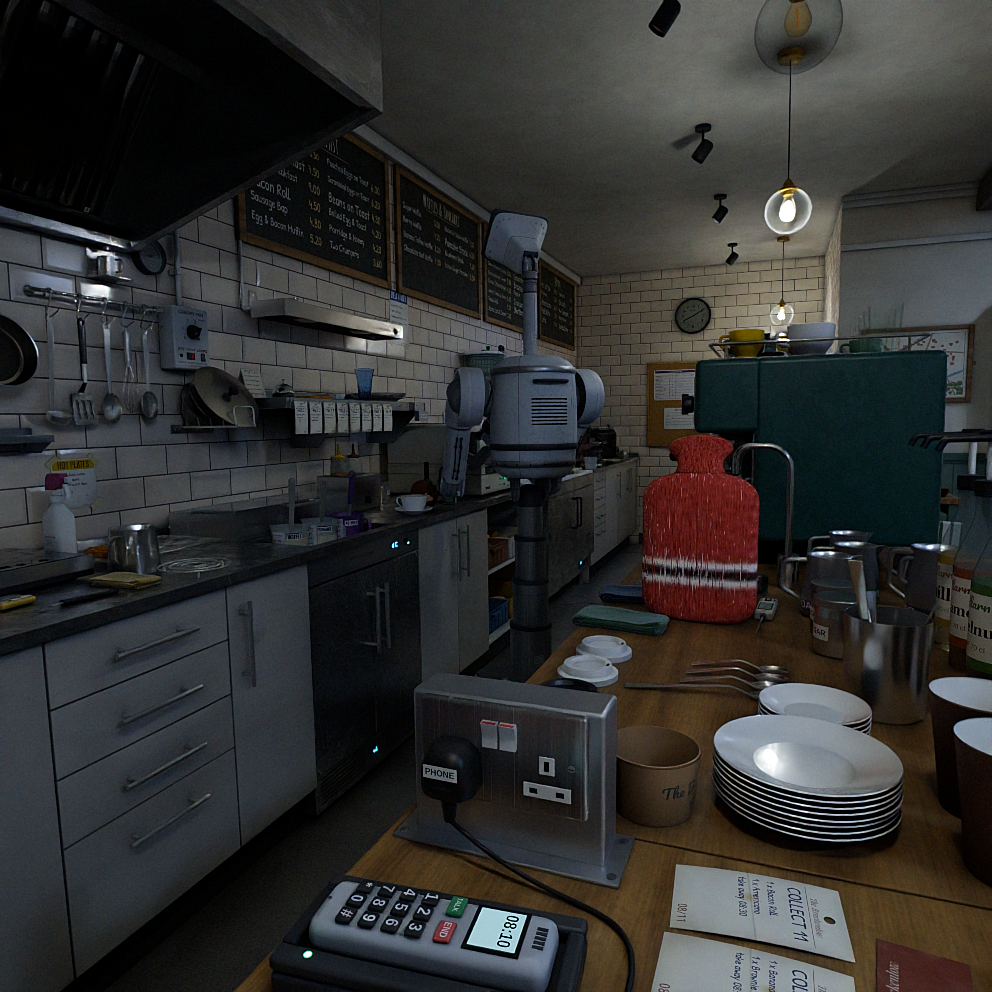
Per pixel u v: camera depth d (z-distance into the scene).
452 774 0.557
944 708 0.617
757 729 0.700
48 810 1.379
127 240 2.172
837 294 4.961
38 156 1.827
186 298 2.482
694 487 1.221
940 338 4.566
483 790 0.583
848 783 0.605
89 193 2.005
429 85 3.055
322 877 1.983
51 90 1.753
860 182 4.380
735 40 2.712
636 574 1.640
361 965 0.429
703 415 1.664
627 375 7.153
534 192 4.522
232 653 1.852
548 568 4.404
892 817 0.588
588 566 5.548
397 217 3.788
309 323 2.906
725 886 0.533
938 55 2.825
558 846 0.573
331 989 0.427
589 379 2.642
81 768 1.454
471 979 0.421
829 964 0.457
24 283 1.938
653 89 3.118
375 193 3.593
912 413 1.500
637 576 1.619
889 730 0.801
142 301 2.306
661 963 0.461
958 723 0.568
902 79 3.031
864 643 0.823
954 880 0.538
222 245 2.632
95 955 1.483
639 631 1.183
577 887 0.540
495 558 3.785
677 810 0.617
